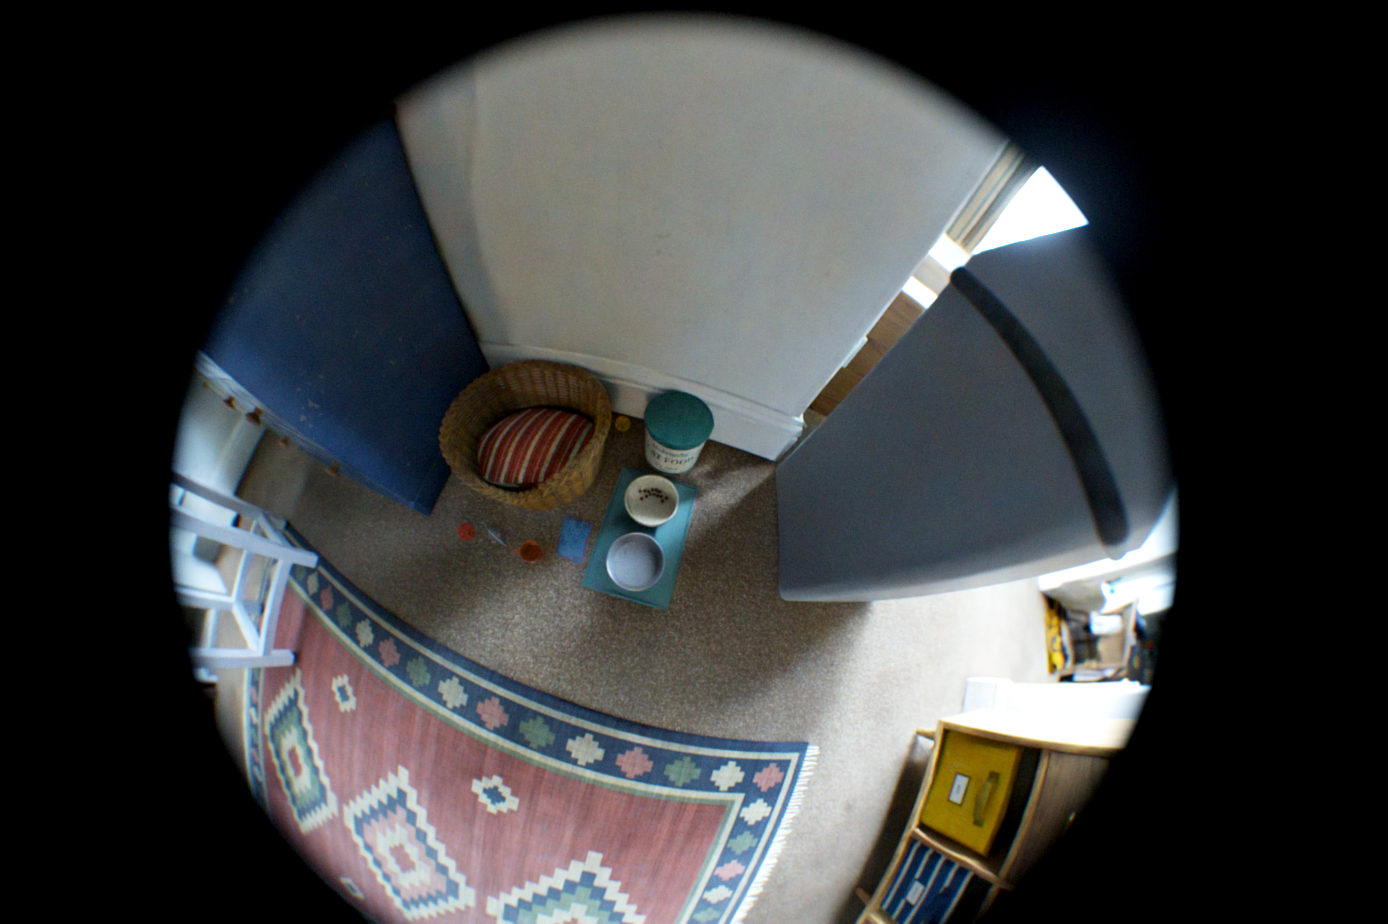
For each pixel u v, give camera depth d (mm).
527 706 455
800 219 222
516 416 622
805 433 806
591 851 344
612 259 341
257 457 411
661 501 637
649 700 506
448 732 391
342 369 218
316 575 406
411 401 399
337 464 342
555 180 207
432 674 430
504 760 399
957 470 210
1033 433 116
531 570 557
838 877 333
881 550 324
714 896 312
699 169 189
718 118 119
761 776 463
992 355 146
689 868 351
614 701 495
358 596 434
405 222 177
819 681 563
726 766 467
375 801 242
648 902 292
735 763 471
